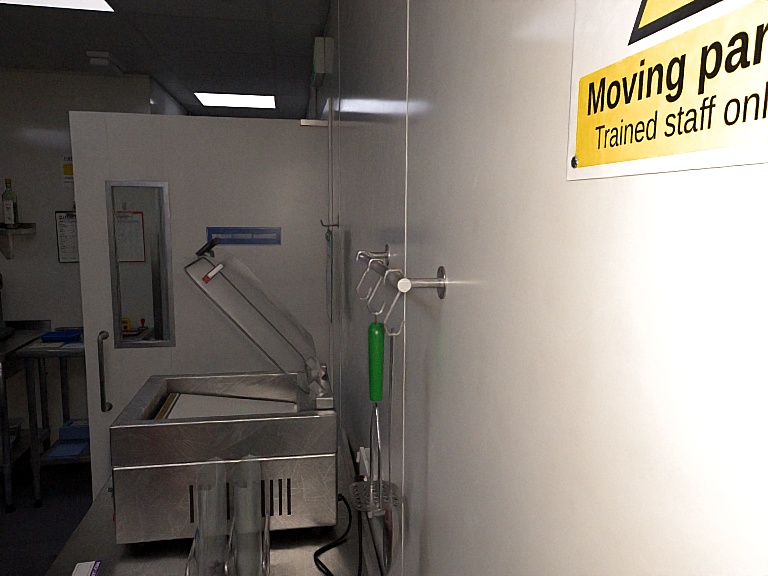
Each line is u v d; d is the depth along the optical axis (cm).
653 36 30.3
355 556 140.5
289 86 413.3
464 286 63.9
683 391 28.8
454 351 68.2
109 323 251.5
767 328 23.8
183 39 300.1
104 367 253.6
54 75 373.4
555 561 43.0
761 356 24.1
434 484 78.8
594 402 37.1
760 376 24.2
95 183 243.5
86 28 285.0
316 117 367.7
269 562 135.5
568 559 41.0
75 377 398.9
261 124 250.6
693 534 28.3
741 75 24.6
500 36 52.3
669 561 30.2
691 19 27.5
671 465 29.8
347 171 185.5
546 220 43.5
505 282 51.8
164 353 256.7
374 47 125.5
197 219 251.5
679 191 28.8
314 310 264.5
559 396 41.8
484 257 57.2
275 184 254.7
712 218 26.7
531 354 46.5
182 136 246.3
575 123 38.4
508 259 51.0
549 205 42.9
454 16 66.3
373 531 138.6
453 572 70.3
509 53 50.2
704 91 26.7
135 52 327.6
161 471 140.7
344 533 148.0
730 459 25.9
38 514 341.9
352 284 176.3
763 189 23.9
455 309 67.5
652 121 30.4
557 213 41.7
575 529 39.9
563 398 41.2
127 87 380.7
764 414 24.0
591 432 37.5
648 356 31.5
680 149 28.3
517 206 48.9
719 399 26.4
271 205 255.6
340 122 206.5
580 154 37.8
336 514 149.1
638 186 32.1
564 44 40.4
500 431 53.7
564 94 40.5
